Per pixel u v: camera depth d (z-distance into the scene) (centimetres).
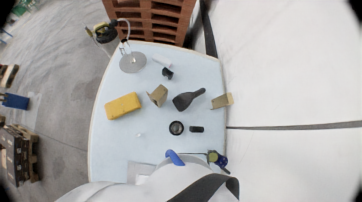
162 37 111.4
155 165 26.8
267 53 19.9
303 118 10.4
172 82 35.3
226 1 37.4
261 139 21.2
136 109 28.8
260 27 20.2
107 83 28.3
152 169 25.5
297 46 10.3
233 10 32.8
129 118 28.3
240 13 28.3
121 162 24.1
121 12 75.0
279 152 14.6
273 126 18.7
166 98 30.8
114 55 31.1
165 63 34.1
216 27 54.5
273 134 17.6
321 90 6.6
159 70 35.0
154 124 30.2
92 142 22.5
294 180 8.5
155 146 28.7
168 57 37.6
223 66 46.8
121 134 26.4
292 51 11.9
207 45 65.6
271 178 14.1
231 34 37.9
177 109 31.4
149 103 31.3
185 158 7.3
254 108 25.8
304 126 10.3
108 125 25.7
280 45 14.9
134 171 23.7
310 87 8.9
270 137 18.3
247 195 18.6
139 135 26.7
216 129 36.0
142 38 118.8
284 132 14.6
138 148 27.0
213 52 54.7
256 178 18.4
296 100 12.3
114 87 28.8
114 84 29.0
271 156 16.5
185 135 32.2
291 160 11.0
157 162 27.5
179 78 36.5
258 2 17.1
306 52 8.5
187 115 34.0
